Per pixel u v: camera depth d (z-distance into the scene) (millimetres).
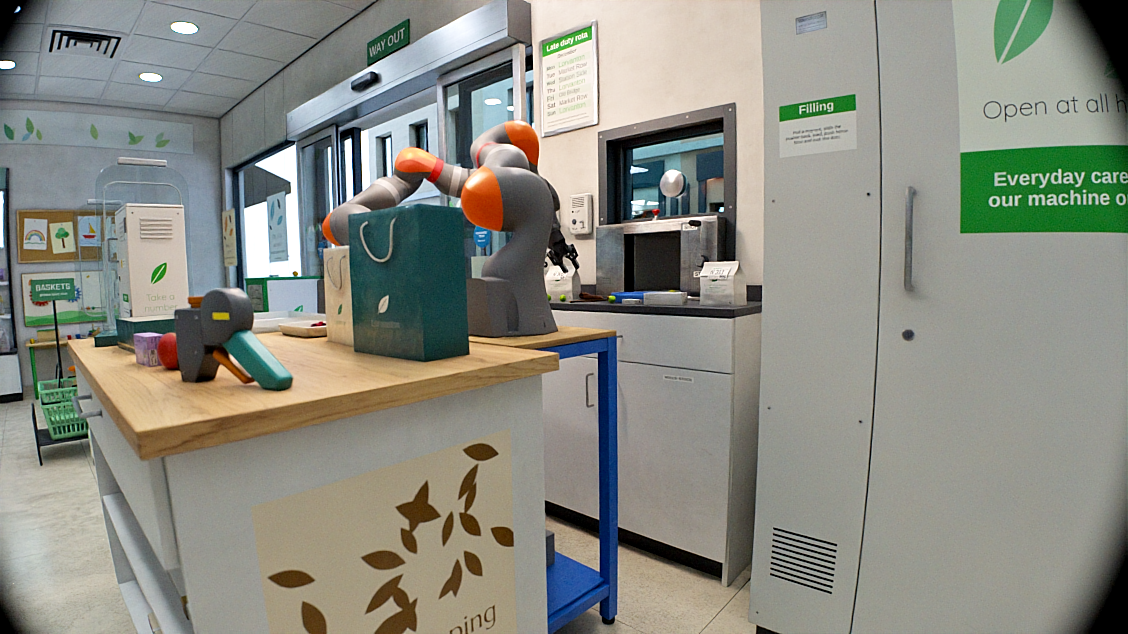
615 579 1529
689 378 1705
